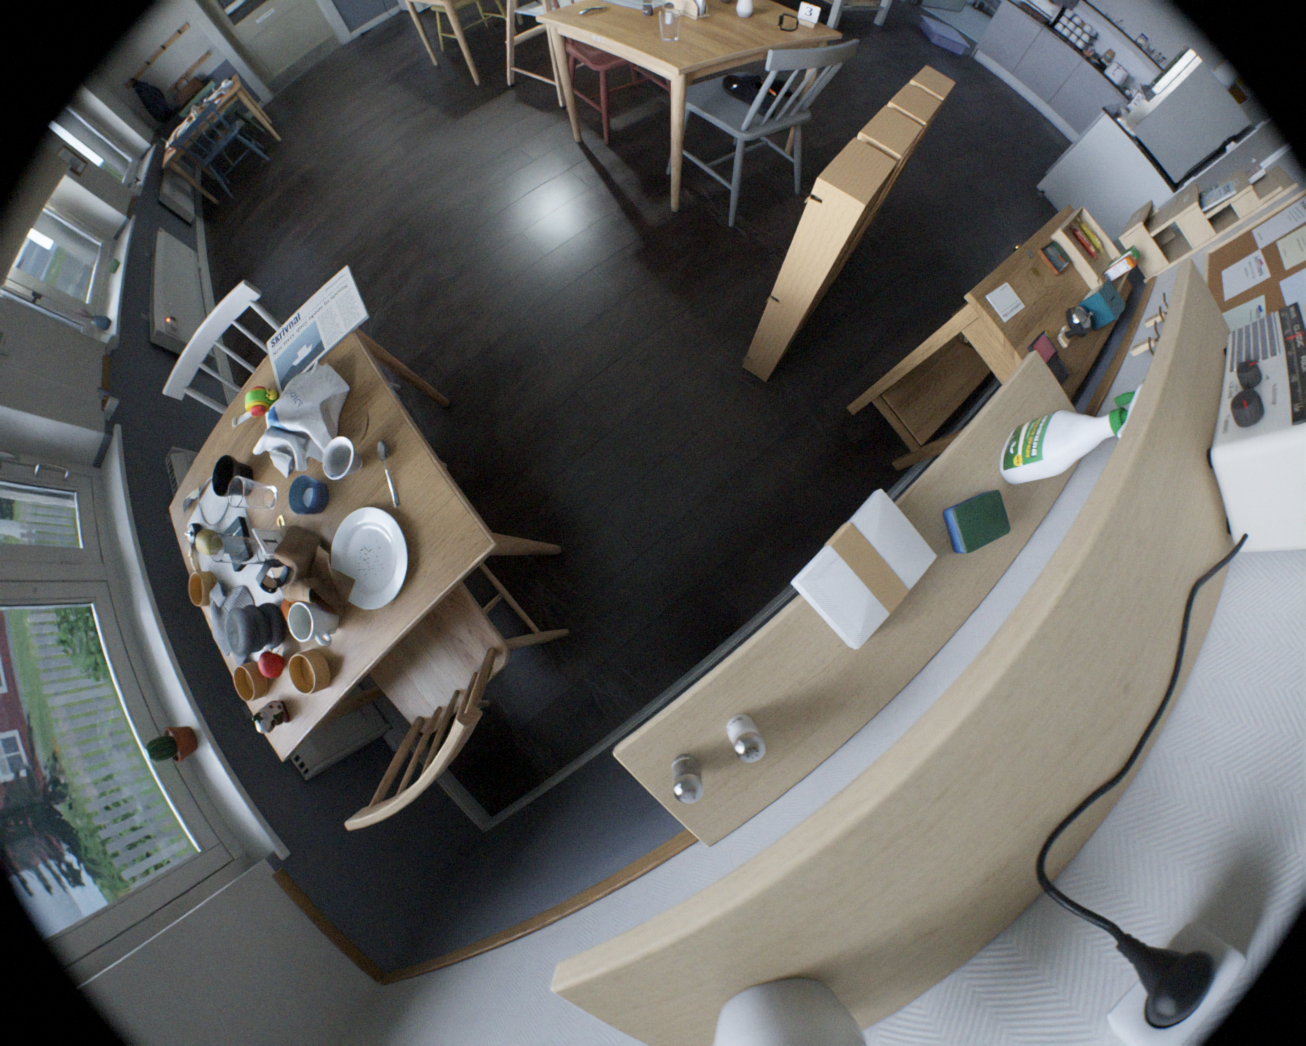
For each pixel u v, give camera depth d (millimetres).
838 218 671
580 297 1519
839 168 608
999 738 170
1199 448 178
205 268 1523
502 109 1587
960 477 549
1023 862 166
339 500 740
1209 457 174
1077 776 168
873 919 166
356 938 604
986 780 169
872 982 162
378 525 726
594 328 1513
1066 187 1385
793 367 1505
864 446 1491
